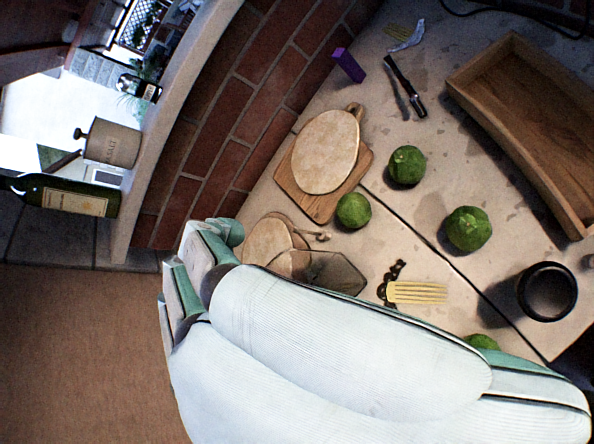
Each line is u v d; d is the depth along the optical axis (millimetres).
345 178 449
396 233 392
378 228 416
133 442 322
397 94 421
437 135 364
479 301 290
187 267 70
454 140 344
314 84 548
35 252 462
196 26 342
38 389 274
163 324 84
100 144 358
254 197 664
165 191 524
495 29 296
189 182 548
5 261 390
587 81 200
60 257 509
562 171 226
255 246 601
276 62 465
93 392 349
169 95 351
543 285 174
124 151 395
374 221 423
